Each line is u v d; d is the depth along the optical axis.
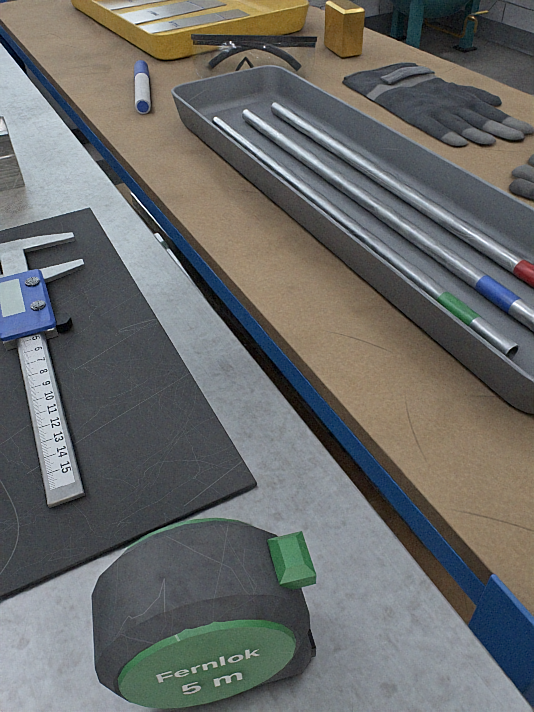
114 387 0.332
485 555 0.279
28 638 0.238
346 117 0.581
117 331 0.366
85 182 0.511
